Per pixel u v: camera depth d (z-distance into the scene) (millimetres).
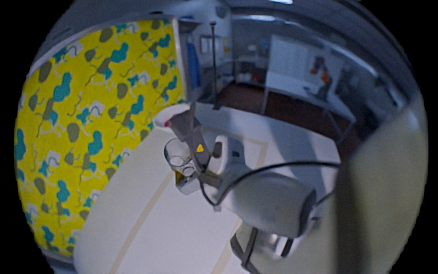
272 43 1867
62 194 169
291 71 2176
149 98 632
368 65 929
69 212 188
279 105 2630
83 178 311
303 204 98
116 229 316
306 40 1737
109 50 256
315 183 457
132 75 454
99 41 177
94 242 226
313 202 102
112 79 355
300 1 648
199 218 397
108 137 442
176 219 390
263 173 151
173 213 405
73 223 193
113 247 253
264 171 157
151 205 420
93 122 336
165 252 297
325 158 549
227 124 757
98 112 348
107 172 465
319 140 650
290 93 1530
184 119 186
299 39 1817
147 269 232
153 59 525
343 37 979
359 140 1814
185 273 249
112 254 227
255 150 609
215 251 314
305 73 2040
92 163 365
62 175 184
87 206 319
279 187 122
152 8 496
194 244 329
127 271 197
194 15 1040
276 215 107
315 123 2180
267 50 2464
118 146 517
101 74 286
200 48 1582
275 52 2010
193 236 350
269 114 2338
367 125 1476
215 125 753
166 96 763
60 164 176
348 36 836
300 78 2195
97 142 381
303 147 613
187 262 280
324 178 467
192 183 240
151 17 309
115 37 238
